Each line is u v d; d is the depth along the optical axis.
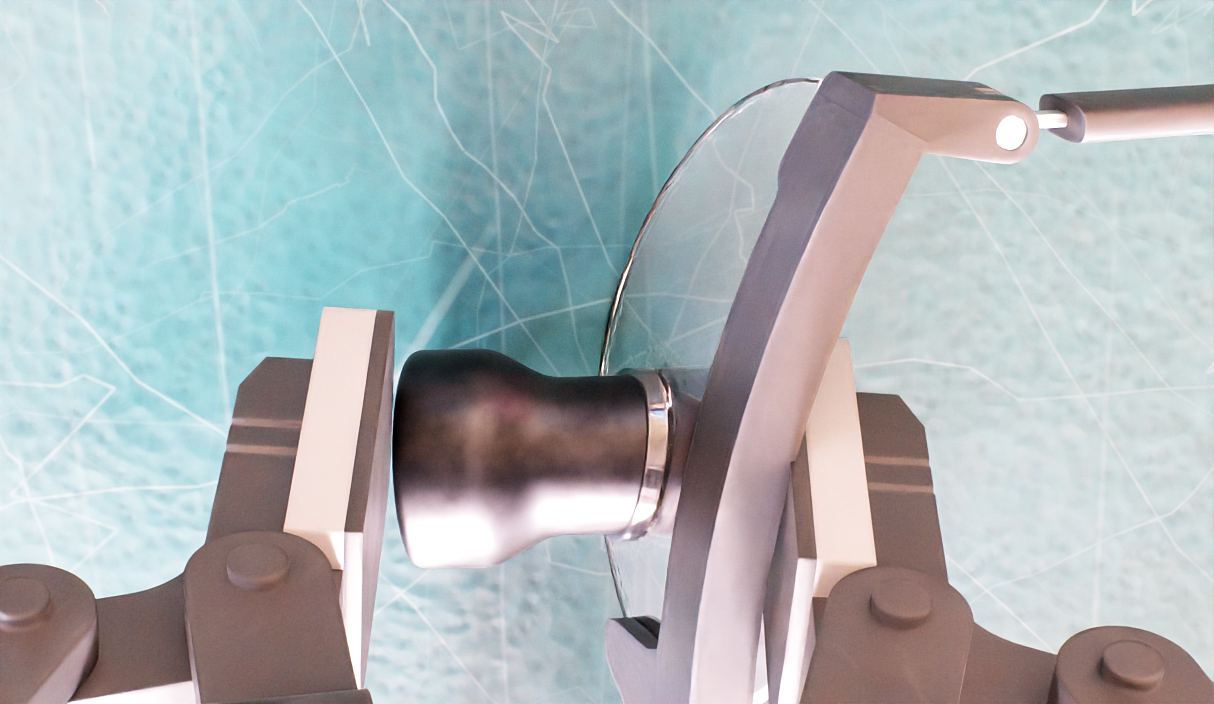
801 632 0.227
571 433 0.257
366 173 0.270
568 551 0.284
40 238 0.267
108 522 0.277
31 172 0.266
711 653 0.237
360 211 0.271
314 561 0.216
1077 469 0.290
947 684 0.209
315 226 0.271
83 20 0.262
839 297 0.230
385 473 0.253
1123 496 0.291
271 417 0.240
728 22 0.270
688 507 0.241
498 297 0.275
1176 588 0.295
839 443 0.236
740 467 0.232
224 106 0.266
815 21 0.272
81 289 0.269
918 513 0.235
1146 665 0.210
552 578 0.285
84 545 0.277
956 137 0.229
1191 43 0.278
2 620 0.206
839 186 0.227
